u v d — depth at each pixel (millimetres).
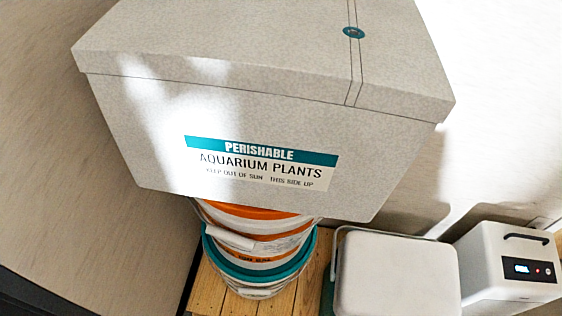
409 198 1038
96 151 449
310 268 1161
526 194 906
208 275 1103
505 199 949
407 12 355
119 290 593
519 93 623
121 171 540
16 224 297
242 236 542
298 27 296
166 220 822
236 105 293
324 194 401
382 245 878
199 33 274
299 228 572
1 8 216
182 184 424
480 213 1040
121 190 552
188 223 1035
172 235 891
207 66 259
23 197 306
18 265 304
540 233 907
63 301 403
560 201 900
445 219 1109
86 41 257
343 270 833
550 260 847
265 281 762
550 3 444
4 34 230
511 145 754
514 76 593
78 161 407
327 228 1268
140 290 705
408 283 815
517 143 744
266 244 593
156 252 782
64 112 356
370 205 411
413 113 274
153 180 426
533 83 592
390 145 312
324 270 1145
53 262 374
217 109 300
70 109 367
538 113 651
